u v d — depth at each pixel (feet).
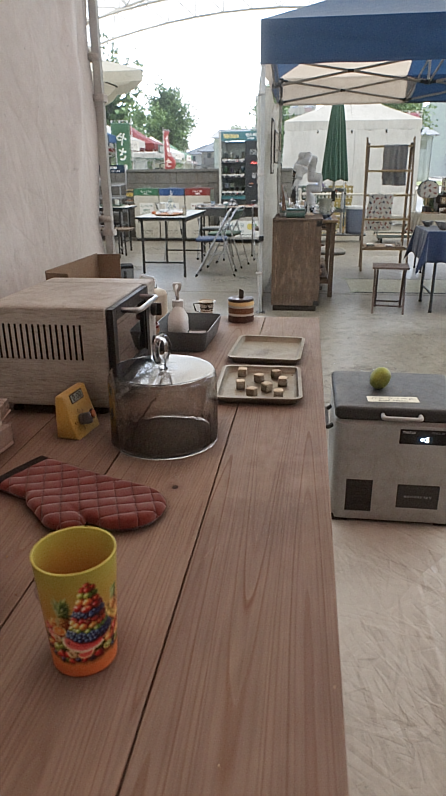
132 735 1.715
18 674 1.927
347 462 6.693
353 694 4.639
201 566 2.449
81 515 2.720
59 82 6.113
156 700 1.827
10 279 5.268
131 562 2.479
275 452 3.445
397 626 5.327
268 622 2.141
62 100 6.168
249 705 1.807
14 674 1.927
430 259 16.536
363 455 6.637
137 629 2.114
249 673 1.923
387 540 6.573
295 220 16.677
